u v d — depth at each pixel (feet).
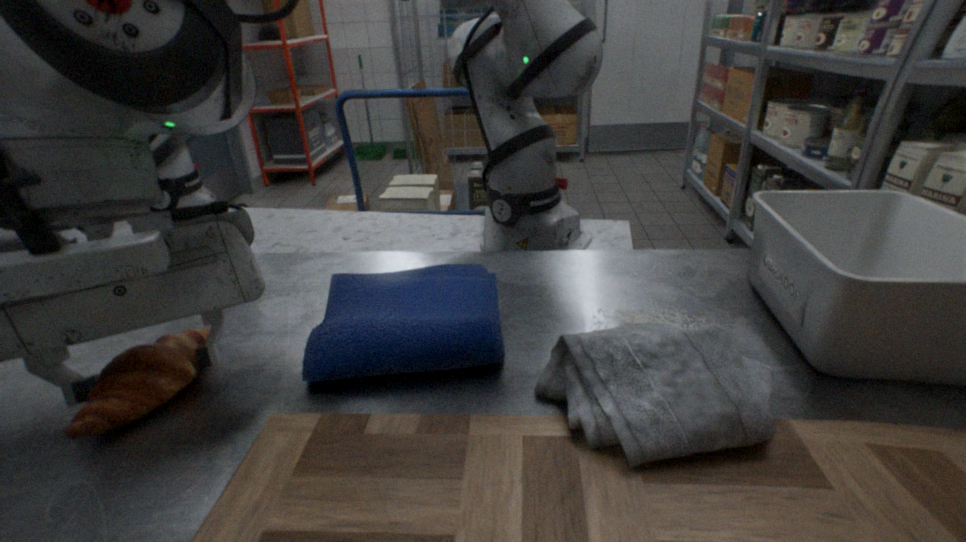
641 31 13.319
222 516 1.061
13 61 1.198
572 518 1.028
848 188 5.657
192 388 1.435
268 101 12.614
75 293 1.297
